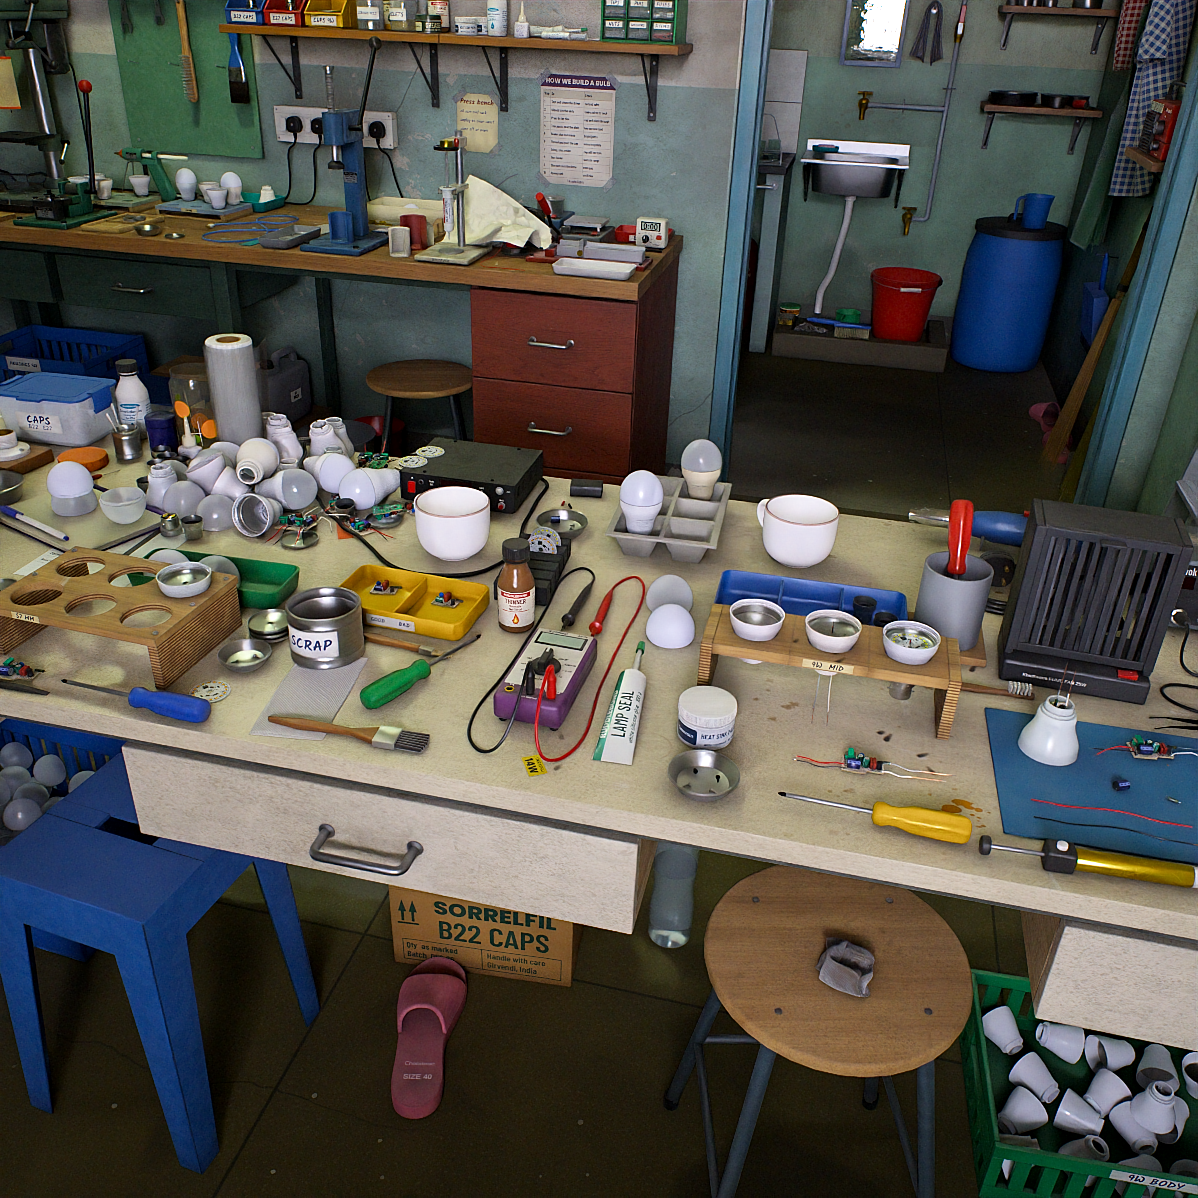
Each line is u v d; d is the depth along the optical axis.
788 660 1.086
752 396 4.376
